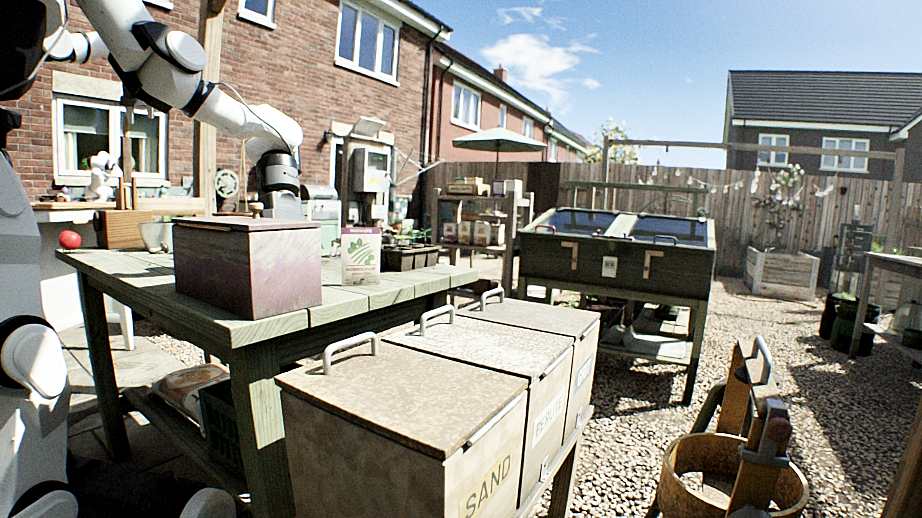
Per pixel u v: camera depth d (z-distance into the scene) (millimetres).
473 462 409
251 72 5362
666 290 1909
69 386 663
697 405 1906
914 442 466
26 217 578
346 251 748
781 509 494
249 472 608
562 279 2159
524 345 654
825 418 1712
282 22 5630
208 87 632
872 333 2441
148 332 2442
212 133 1554
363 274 770
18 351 556
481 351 619
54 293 1783
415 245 1048
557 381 646
